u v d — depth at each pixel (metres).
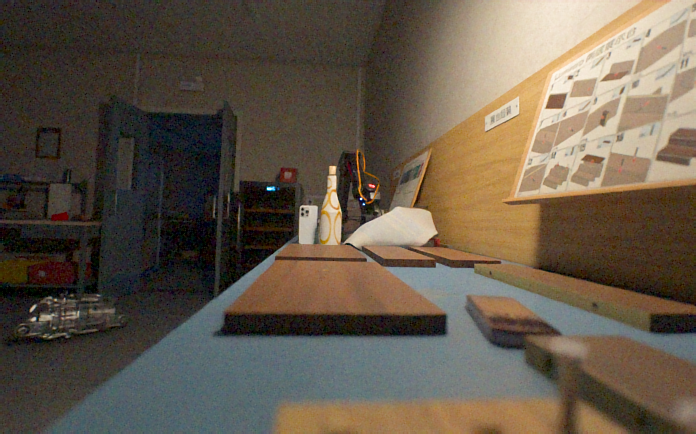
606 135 0.492
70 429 0.139
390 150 2.421
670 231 0.457
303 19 3.024
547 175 0.596
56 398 1.493
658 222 0.474
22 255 3.524
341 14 2.933
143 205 3.754
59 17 3.072
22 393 1.514
